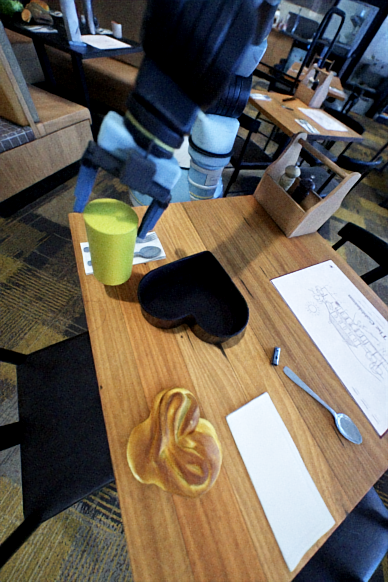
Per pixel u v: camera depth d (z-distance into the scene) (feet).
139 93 0.583
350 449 1.237
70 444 1.634
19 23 4.572
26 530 1.289
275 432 1.192
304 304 1.783
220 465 0.982
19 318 3.428
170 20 0.470
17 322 3.388
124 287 1.520
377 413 1.387
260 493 1.033
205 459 0.949
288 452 1.150
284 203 2.193
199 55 0.518
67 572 2.170
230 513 0.978
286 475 1.092
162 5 0.451
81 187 0.794
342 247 6.519
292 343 1.554
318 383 1.423
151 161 0.716
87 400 1.812
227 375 1.326
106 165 0.721
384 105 17.693
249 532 0.957
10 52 3.370
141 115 0.614
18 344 3.219
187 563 0.868
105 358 1.233
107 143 0.668
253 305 1.672
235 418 1.190
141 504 0.934
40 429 1.647
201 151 2.264
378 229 7.648
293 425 1.245
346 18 22.832
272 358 1.416
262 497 1.026
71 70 7.245
